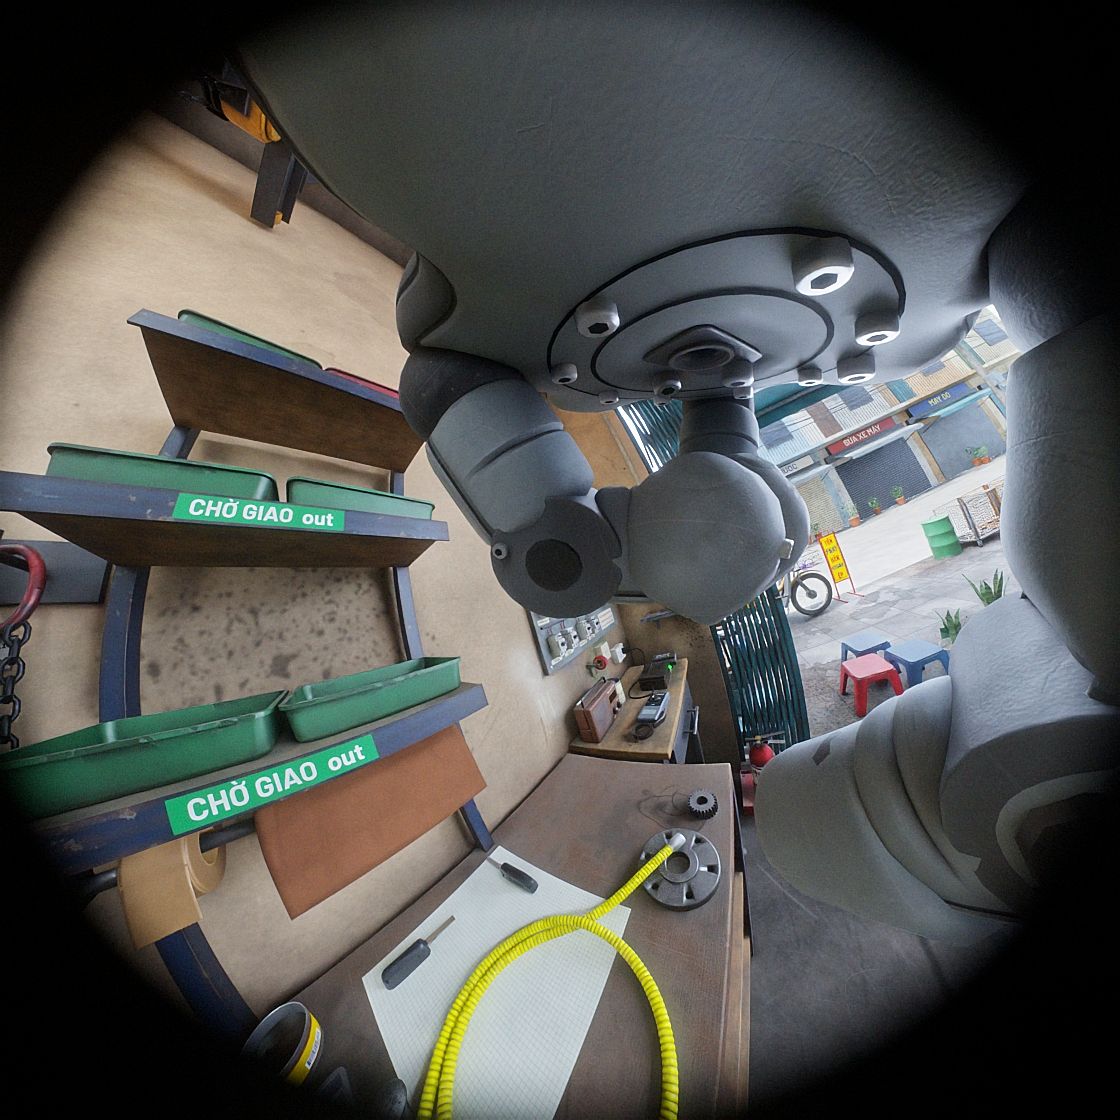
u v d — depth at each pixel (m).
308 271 0.300
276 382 0.156
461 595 0.516
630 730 0.543
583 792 0.352
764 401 1.789
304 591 0.255
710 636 0.947
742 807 0.546
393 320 0.595
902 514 3.006
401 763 0.171
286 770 0.071
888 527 2.887
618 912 0.106
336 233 0.384
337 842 0.079
